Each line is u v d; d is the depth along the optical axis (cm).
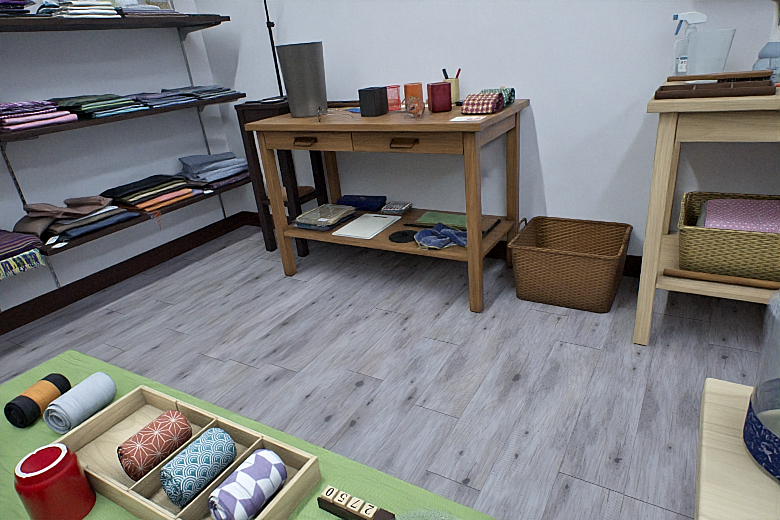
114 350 202.0
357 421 150.5
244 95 275.3
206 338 203.6
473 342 182.7
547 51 200.5
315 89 219.1
